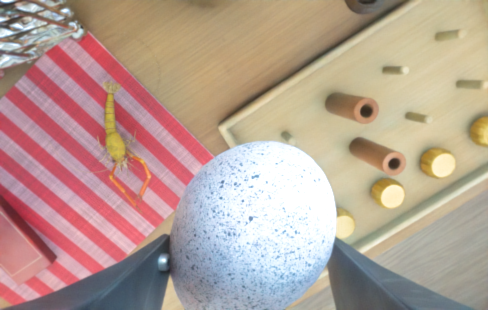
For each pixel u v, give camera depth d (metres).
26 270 0.313
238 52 0.301
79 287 0.090
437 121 0.325
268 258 0.111
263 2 0.293
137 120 0.305
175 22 0.291
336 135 0.320
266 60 0.304
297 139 0.318
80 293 0.085
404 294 0.086
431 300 0.083
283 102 0.309
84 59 0.290
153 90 0.302
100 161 0.310
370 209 0.340
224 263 0.114
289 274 0.115
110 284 0.092
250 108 0.295
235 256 0.112
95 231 0.324
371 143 0.294
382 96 0.315
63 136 0.303
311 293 0.362
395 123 0.322
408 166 0.333
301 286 0.121
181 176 0.320
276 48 0.303
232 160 0.124
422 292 0.088
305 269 0.117
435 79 0.316
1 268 0.311
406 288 0.090
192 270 0.121
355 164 0.328
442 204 0.332
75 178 0.312
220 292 0.118
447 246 1.292
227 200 0.115
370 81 0.311
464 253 1.305
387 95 0.316
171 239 0.133
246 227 0.111
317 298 1.295
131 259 0.112
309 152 0.322
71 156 0.307
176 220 0.130
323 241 0.119
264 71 0.306
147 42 0.293
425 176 0.337
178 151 0.314
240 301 0.119
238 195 0.114
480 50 0.314
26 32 0.283
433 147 0.325
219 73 0.303
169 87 0.302
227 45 0.299
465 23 0.307
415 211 0.336
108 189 0.317
